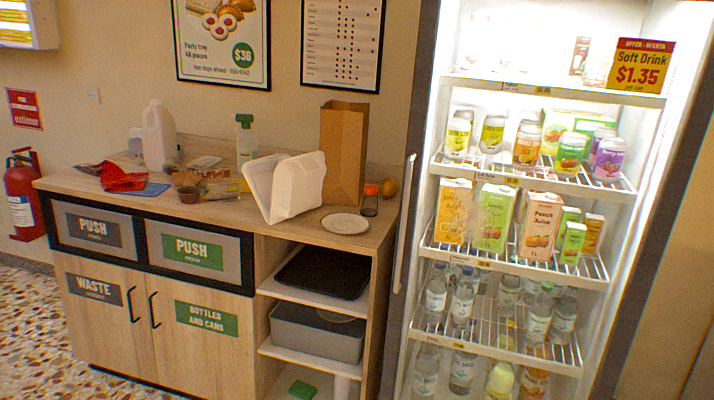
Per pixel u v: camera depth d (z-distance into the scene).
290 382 1.927
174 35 1.942
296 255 1.783
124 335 1.839
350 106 1.694
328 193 1.650
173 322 1.733
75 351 1.966
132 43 2.028
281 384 1.913
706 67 0.927
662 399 1.906
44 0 2.001
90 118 2.237
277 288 1.602
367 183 1.892
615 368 1.208
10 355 2.114
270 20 1.809
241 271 1.556
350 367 1.636
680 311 1.761
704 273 1.689
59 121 2.298
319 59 1.802
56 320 2.364
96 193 1.606
